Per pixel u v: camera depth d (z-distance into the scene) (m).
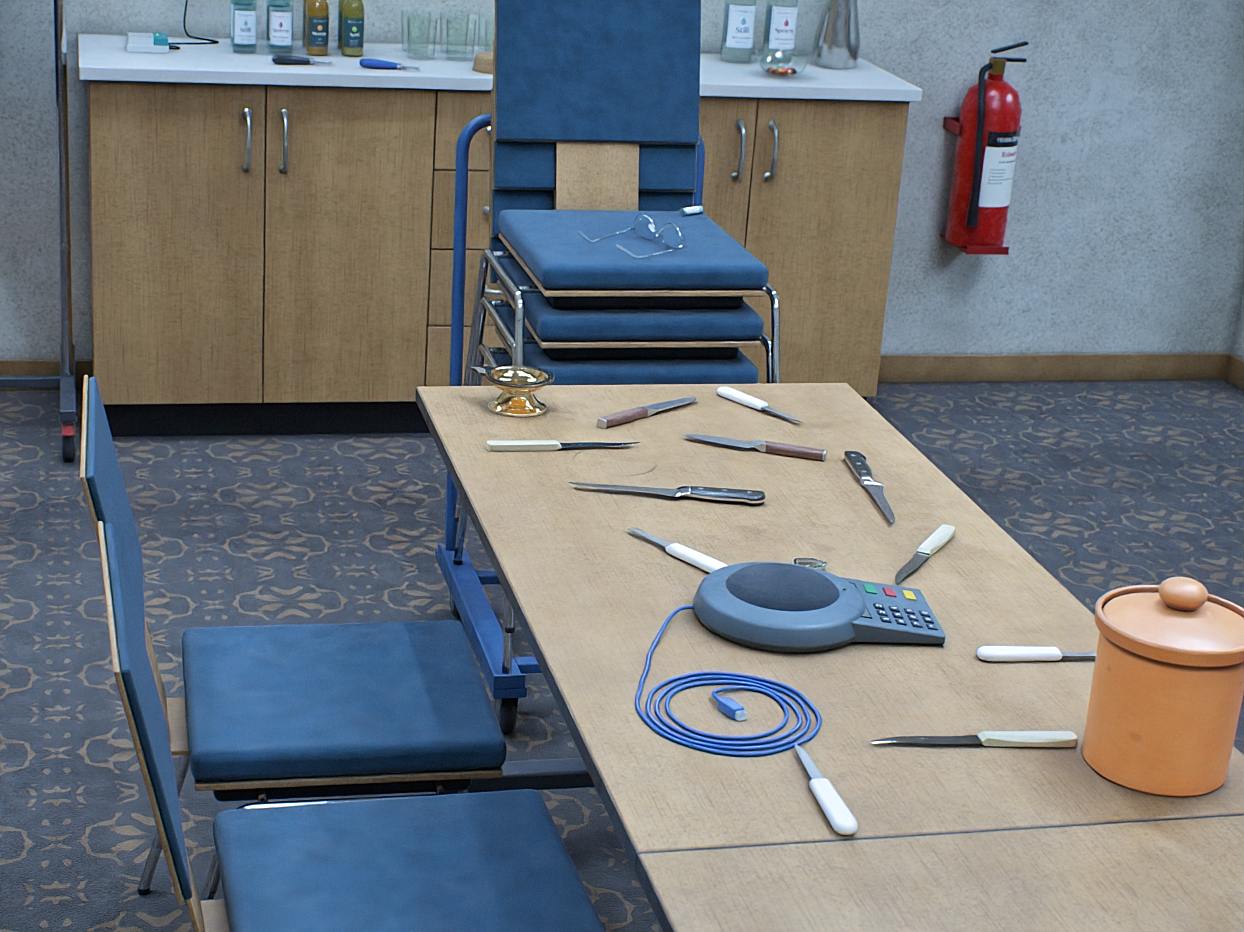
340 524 4.701
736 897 1.942
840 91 5.172
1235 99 5.932
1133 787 2.189
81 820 3.433
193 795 3.533
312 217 4.994
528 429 3.123
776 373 3.735
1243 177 6.023
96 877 3.277
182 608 4.227
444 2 5.323
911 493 2.979
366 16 5.290
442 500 4.881
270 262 5.008
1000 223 5.704
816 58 5.445
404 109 4.957
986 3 5.661
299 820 2.571
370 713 2.848
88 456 2.620
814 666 2.420
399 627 3.112
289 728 2.792
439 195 5.048
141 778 3.575
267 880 2.439
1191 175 5.982
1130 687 2.162
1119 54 5.803
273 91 4.871
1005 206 5.698
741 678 2.368
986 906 1.957
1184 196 6.000
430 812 2.611
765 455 3.087
